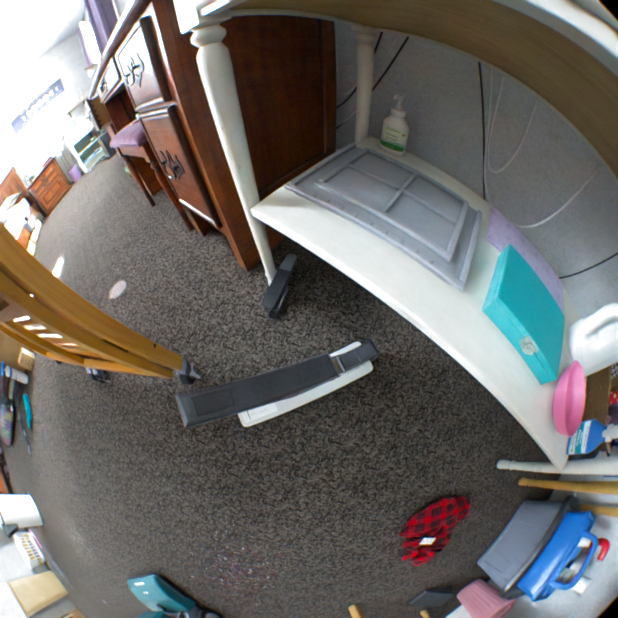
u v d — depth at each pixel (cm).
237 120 21.4
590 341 12.2
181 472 44.0
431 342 53.8
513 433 37.8
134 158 67.6
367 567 27.7
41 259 96.3
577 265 20.5
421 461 41.6
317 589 24.3
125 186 103.3
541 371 17.9
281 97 32.5
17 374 44.9
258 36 16.2
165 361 42.3
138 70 13.3
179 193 51.3
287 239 69.8
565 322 21.5
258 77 25.3
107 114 40.4
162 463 44.8
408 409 47.8
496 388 20.8
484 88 15.2
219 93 16.7
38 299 14.0
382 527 34.6
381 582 22.7
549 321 18.6
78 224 98.4
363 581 24.4
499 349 22.8
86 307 21.9
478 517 27.5
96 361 44.4
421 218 31.9
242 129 23.2
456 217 32.0
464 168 38.6
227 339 58.3
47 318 15.4
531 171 21.5
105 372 54.5
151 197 82.5
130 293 67.2
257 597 21.9
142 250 74.9
